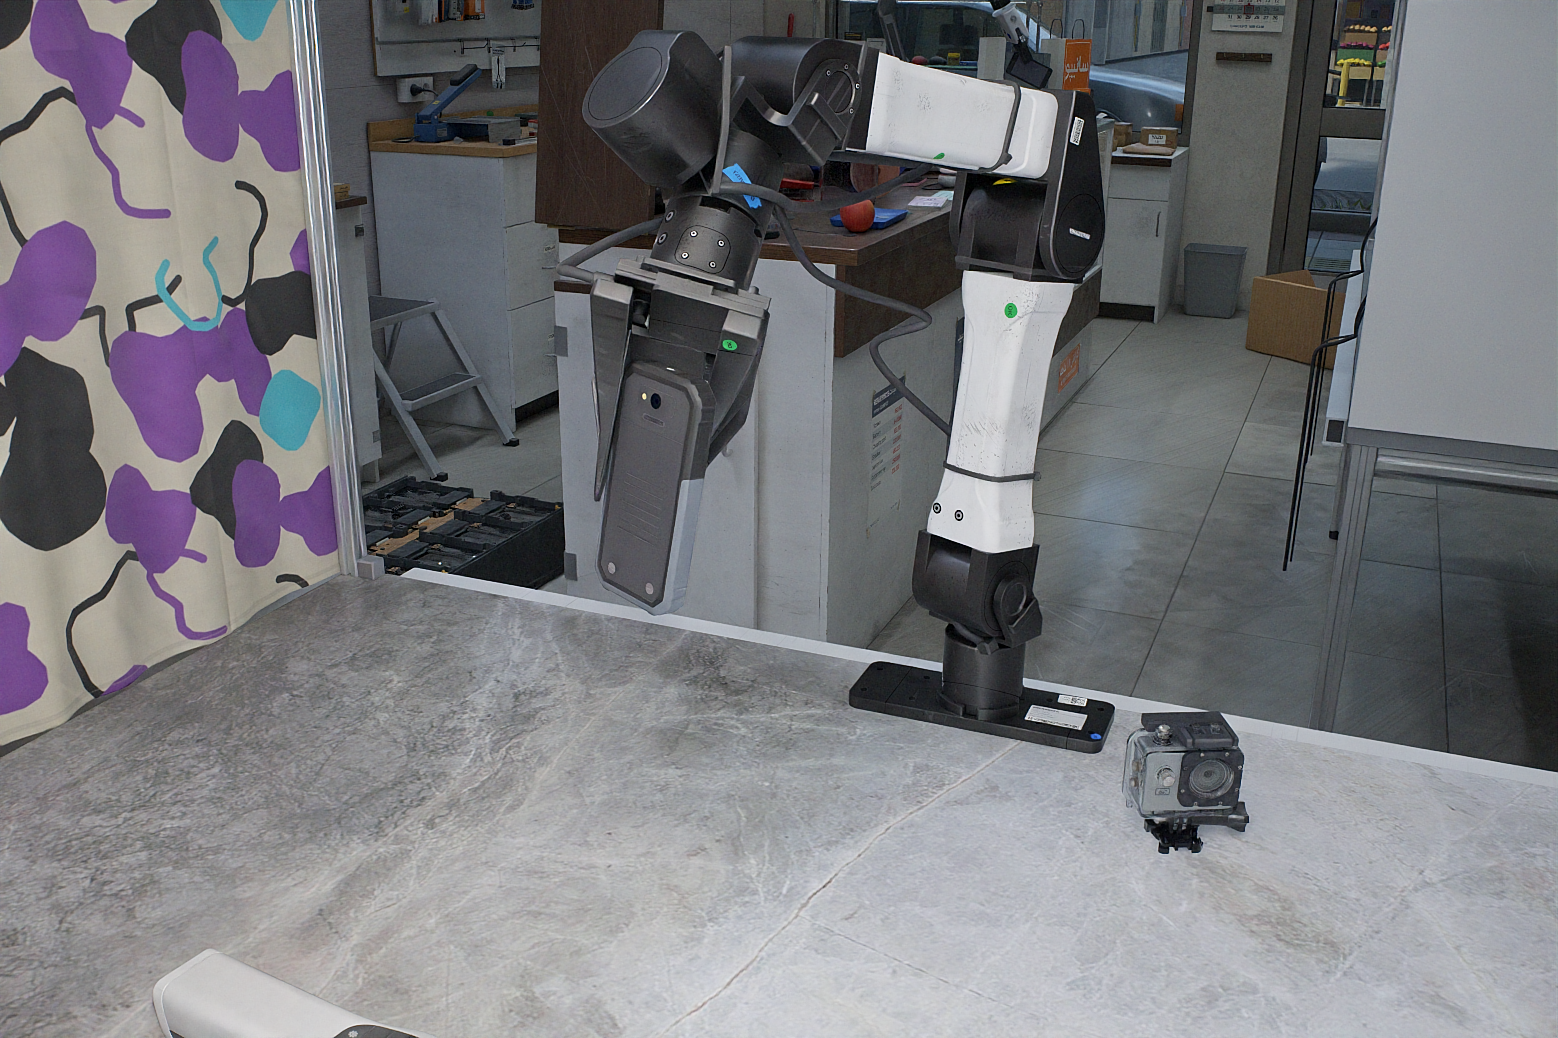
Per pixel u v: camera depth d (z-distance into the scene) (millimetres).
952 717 1082
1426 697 2863
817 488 2711
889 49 4163
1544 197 1789
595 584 2956
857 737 1069
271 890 876
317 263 1261
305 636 1230
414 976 800
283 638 1226
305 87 1204
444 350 4596
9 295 984
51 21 986
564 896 875
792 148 788
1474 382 1891
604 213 2680
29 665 1045
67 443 1055
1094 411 4883
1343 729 2734
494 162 4303
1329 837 942
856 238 2653
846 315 2589
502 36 4991
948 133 878
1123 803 982
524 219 4447
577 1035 756
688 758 1037
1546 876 898
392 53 4461
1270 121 6272
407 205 4478
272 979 706
